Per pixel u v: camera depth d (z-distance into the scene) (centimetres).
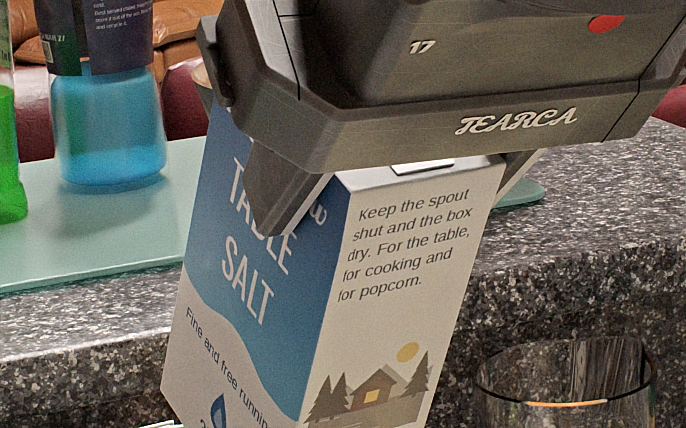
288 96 42.6
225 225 54.0
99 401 101.4
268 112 43.3
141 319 103.8
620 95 45.5
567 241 112.8
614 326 115.9
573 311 110.8
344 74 42.5
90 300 107.8
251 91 43.1
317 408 52.5
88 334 101.9
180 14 542.9
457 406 113.2
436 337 53.3
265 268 52.3
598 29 42.9
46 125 256.0
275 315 52.2
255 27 43.0
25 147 255.6
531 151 49.6
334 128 42.7
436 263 51.2
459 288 52.4
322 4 43.0
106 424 105.4
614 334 116.0
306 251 50.2
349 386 52.6
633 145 134.7
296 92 42.5
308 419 52.6
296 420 52.4
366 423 54.1
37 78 257.3
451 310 52.8
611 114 46.2
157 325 102.6
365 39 41.4
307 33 43.3
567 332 114.8
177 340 58.3
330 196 48.5
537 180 127.0
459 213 50.4
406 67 41.8
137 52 126.6
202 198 55.1
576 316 114.7
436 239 50.6
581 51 43.6
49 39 126.1
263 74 42.5
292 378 52.1
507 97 44.2
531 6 40.2
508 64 43.1
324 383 52.0
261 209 49.7
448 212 50.1
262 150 49.2
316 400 52.2
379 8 40.5
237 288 53.9
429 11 40.0
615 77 45.2
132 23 125.7
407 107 43.1
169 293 108.1
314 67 42.9
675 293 116.9
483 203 50.6
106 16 124.5
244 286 53.5
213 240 54.8
